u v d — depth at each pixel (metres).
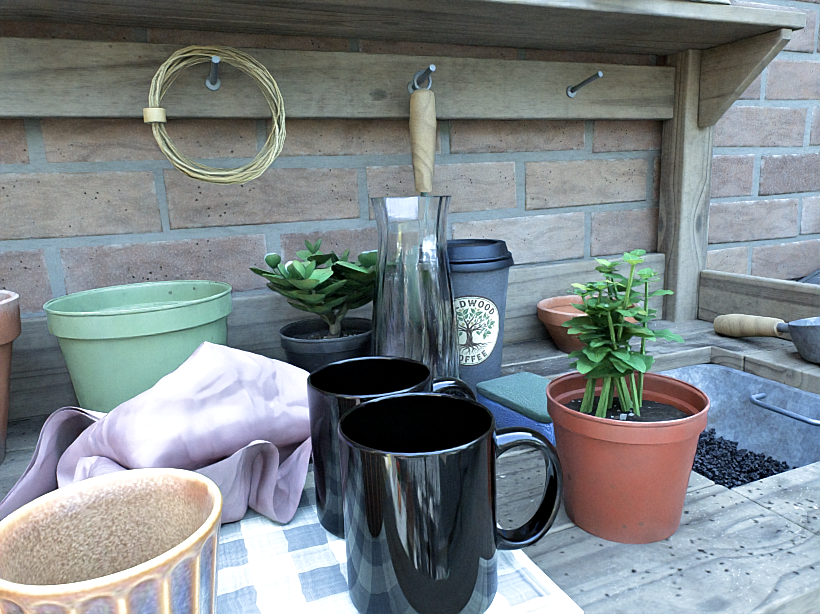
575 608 0.293
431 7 0.552
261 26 0.592
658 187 0.880
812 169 1.000
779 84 0.940
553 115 0.749
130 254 0.628
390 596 0.275
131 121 0.608
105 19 0.547
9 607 0.193
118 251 0.623
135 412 0.348
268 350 0.664
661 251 0.870
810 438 0.601
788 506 0.378
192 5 0.517
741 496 0.392
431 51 0.713
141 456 0.343
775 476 0.416
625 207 0.868
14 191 0.579
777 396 0.641
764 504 0.381
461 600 0.277
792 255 1.017
